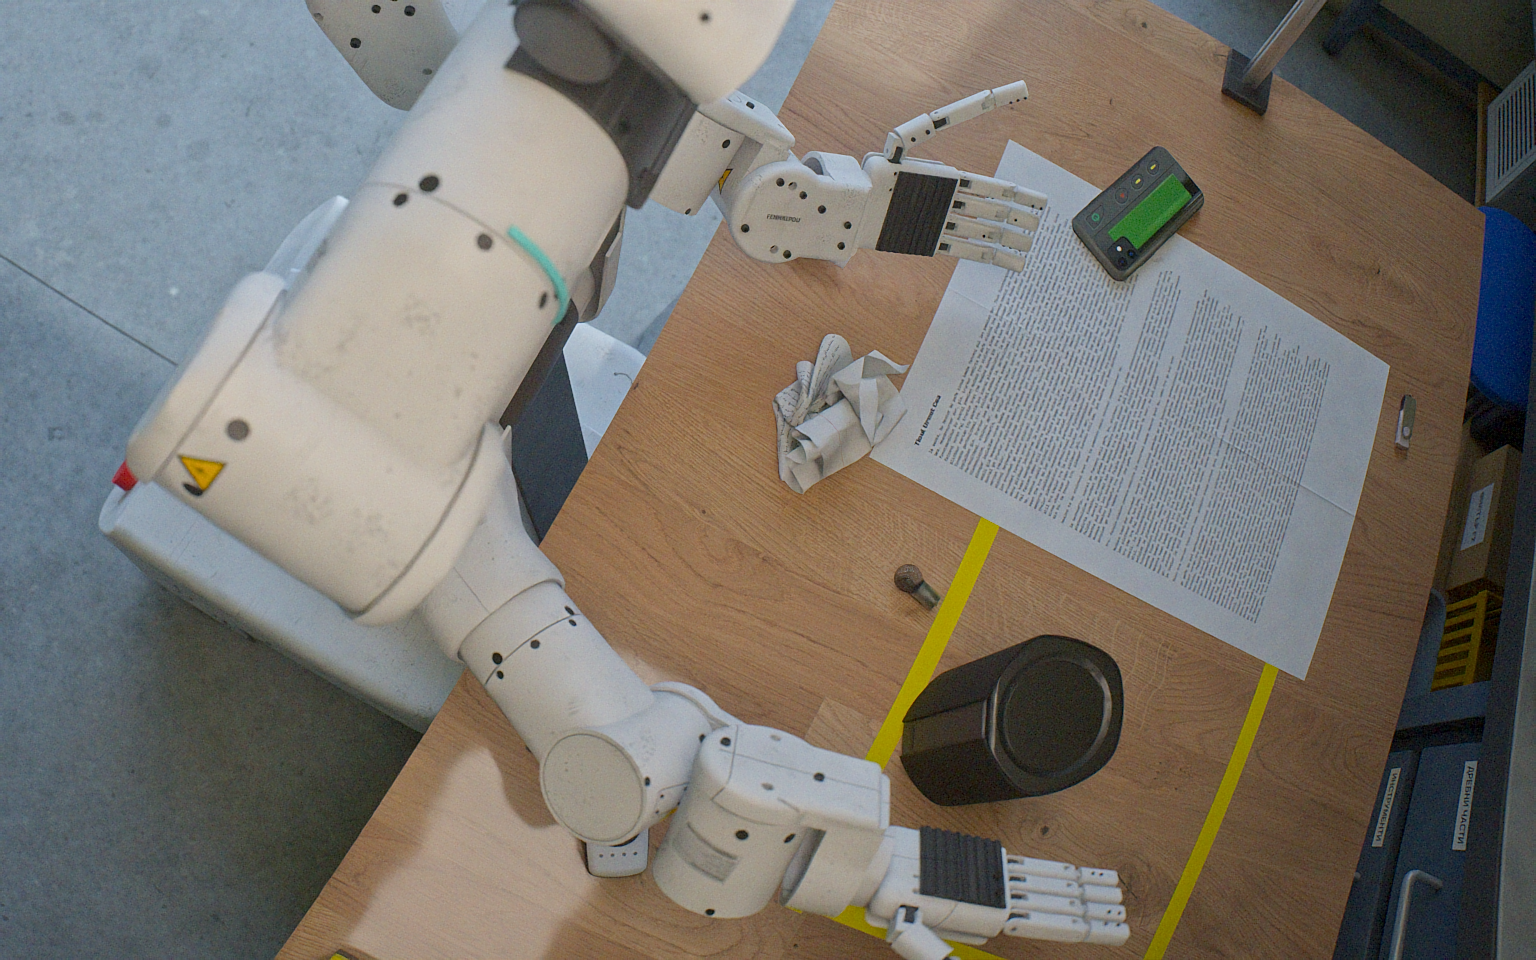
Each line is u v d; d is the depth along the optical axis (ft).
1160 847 2.716
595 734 2.184
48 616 5.533
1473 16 6.580
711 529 3.254
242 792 5.158
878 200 3.372
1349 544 3.134
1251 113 3.931
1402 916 2.609
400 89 2.998
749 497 3.298
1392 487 3.217
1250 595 3.084
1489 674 4.560
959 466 3.330
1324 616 3.021
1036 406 3.415
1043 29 4.081
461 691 3.036
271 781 5.191
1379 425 3.331
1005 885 1.928
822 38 4.039
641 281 6.456
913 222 3.397
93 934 4.750
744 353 3.505
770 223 3.200
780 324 3.549
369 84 3.003
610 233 3.237
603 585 3.179
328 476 1.644
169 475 1.670
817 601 3.151
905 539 3.231
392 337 1.668
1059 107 3.926
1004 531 3.233
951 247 3.473
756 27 1.525
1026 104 3.929
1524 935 2.320
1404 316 3.526
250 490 1.643
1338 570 3.093
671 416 3.413
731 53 1.516
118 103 6.934
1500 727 2.632
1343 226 3.706
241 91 6.982
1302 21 3.590
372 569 1.662
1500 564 4.565
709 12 1.503
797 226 3.212
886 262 3.647
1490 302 4.305
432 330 1.667
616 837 2.132
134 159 6.761
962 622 3.108
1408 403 3.324
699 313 3.564
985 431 3.380
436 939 2.700
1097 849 2.739
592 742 2.187
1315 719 2.856
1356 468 3.260
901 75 3.974
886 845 1.994
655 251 6.540
